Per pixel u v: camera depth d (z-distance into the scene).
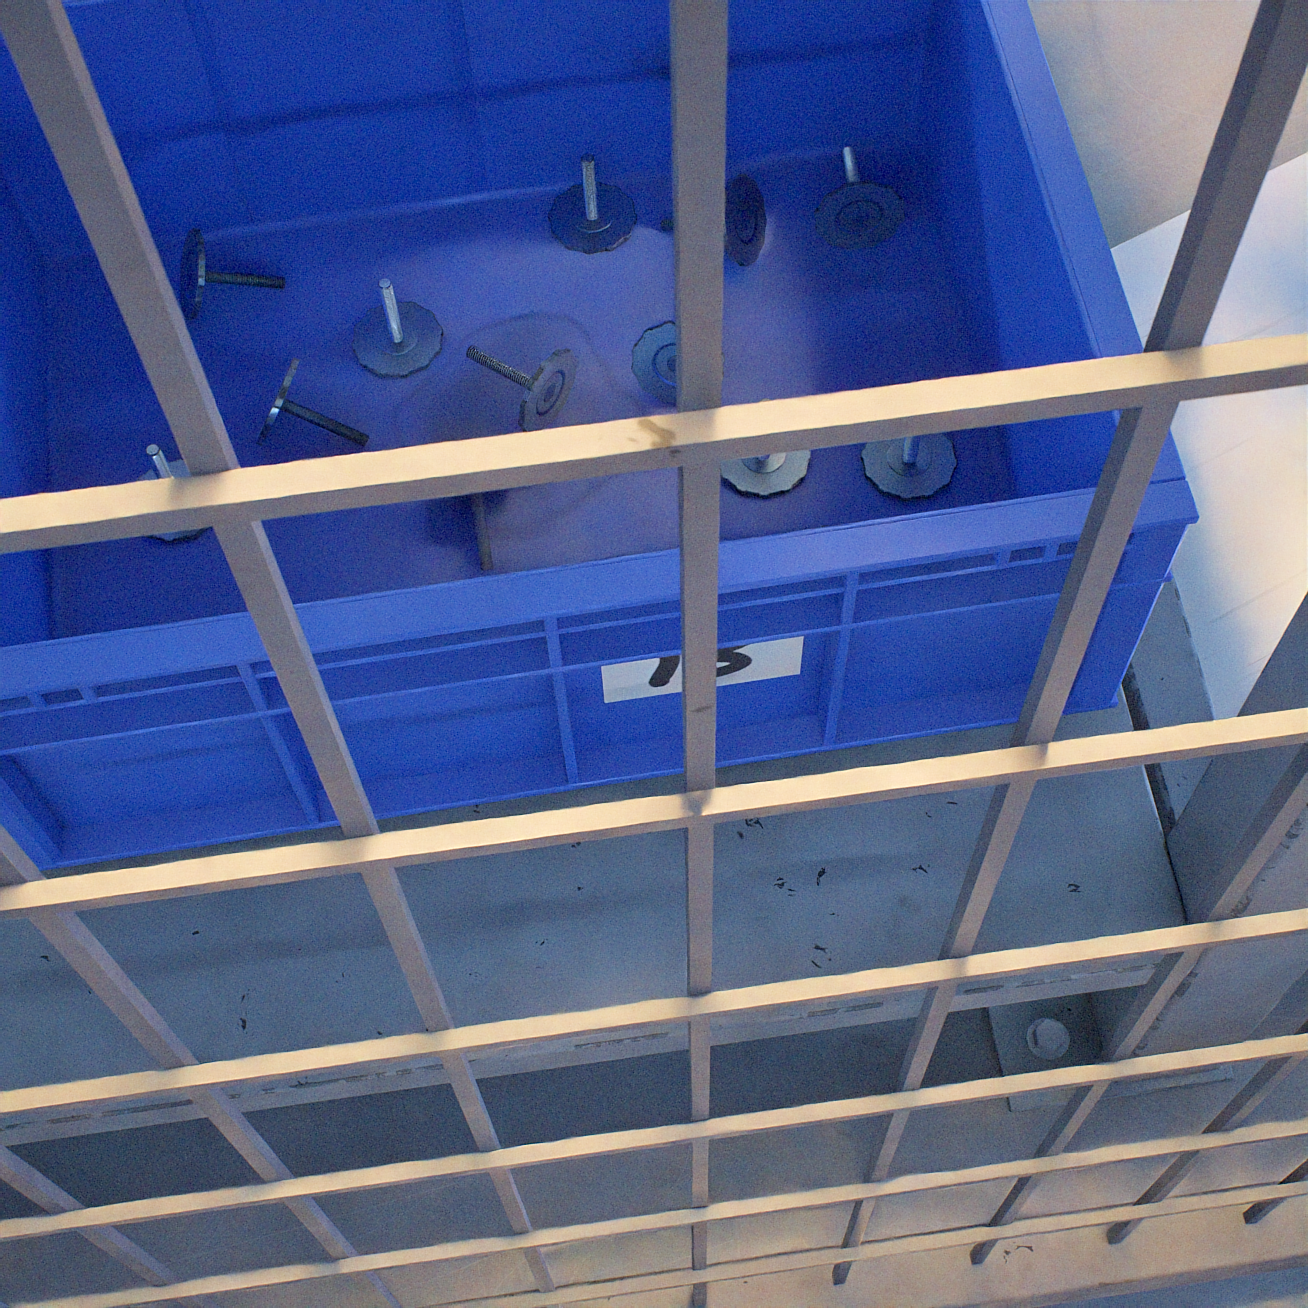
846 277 0.842
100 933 0.731
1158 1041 0.813
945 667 0.730
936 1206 0.856
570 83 0.813
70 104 0.155
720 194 0.175
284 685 0.246
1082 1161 0.565
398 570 0.782
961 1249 0.721
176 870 0.290
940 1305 0.713
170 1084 0.377
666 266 0.846
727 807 0.293
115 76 0.771
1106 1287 0.718
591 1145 0.470
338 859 0.290
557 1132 0.874
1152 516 0.628
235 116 0.800
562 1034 0.381
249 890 0.737
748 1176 0.864
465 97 0.810
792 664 0.707
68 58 0.151
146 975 0.723
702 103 0.165
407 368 0.821
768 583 0.622
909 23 0.813
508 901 0.733
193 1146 0.875
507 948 0.725
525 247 0.853
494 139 0.835
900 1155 0.866
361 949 0.726
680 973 0.719
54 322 0.840
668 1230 0.854
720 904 0.731
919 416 0.204
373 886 0.310
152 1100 0.702
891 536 0.627
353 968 0.723
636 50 0.802
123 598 0.779
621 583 0.621
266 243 0.857
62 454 0.810
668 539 0.785
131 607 0.777
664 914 0.729
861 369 0.820
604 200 0.859
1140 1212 0.656
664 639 0.656
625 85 0.819
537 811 0.749
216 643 0.615
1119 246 1.072
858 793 0.293
